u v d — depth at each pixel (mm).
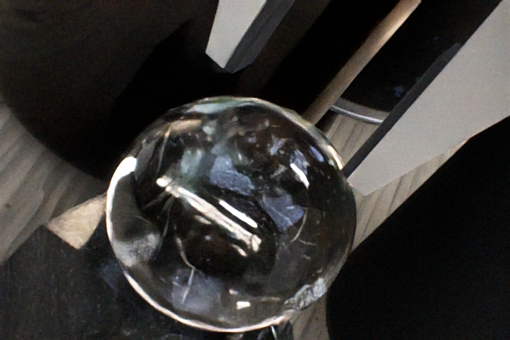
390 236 262
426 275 243
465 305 234
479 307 232
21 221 246
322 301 281
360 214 314
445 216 242
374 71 330
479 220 231
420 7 311
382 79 333
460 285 235
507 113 153
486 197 230
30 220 248
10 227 243
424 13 313
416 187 339
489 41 149
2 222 243
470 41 151
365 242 280
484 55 151
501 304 228
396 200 329
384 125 168
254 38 175
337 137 335
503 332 230
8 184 252
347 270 278
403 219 260
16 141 262
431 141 163
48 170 261
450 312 238
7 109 268
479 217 231
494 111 154
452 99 157
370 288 261
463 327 236
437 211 245
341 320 269
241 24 175
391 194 329
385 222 275
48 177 260
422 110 161
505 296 226
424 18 314
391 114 166
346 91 337
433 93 159
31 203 251
